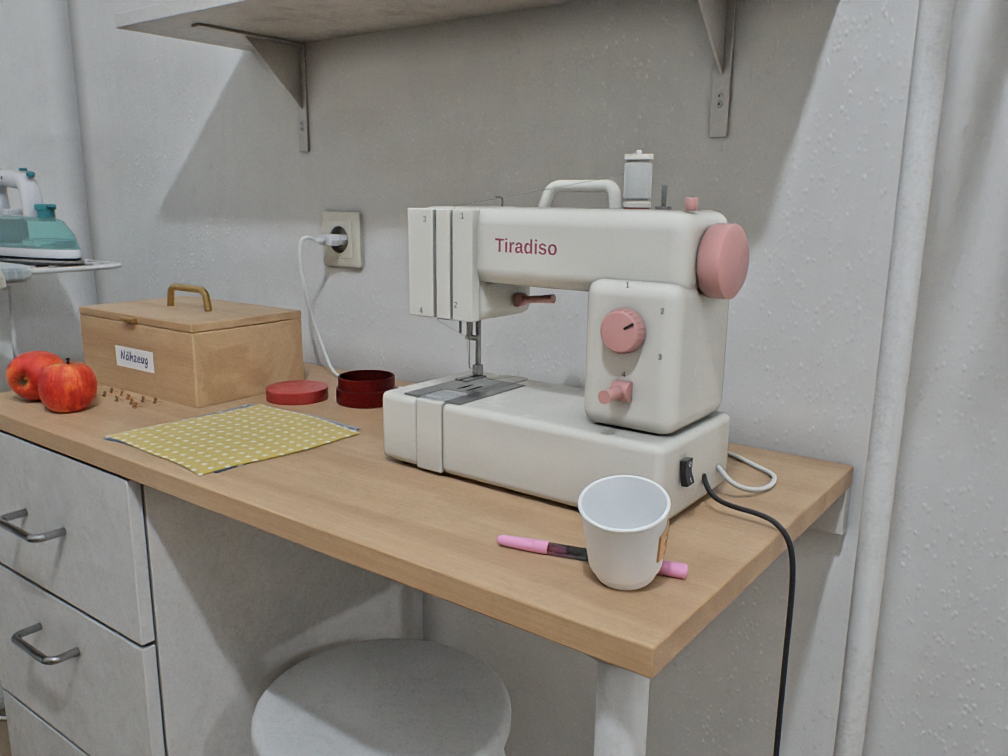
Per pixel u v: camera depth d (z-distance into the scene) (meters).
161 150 1.487
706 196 0.896
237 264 1.411
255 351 1.108
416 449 0.814
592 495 0.584
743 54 0.847
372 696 0.966
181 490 0.793
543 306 1.049
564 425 0.709
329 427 0.961
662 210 0.663
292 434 0.932
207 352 1.048
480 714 0.930
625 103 0.934
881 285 0.806
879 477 0.635
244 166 1.355
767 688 0.954
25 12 1.533
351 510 0.714
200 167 1.426
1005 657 0.797
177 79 1.422
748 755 0.984
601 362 0.691
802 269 0.849
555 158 1.001
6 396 1.099
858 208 0.807
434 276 0.793
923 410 0.803
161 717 0.934
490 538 0.658
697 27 0.871
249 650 1.019
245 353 1.095
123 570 0.896
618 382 0.678
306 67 1.229
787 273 0.859
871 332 0.819
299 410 1.044
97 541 0.921
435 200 1.125
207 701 0.979
